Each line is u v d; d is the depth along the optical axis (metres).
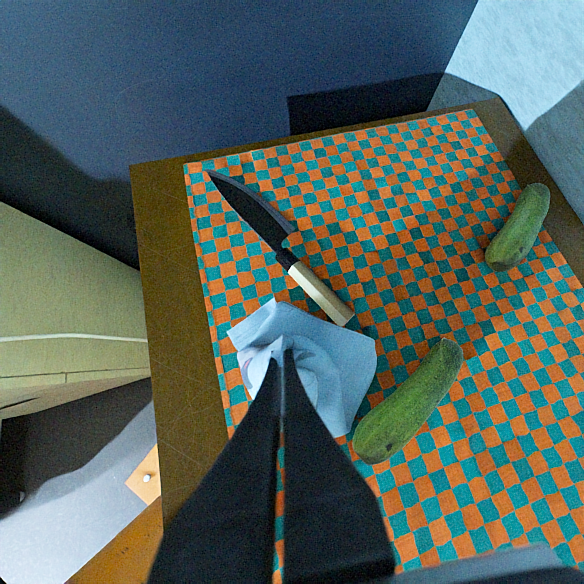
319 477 0.067
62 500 0.841
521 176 0.434
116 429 0.907
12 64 0.390
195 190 0.381
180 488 0.272
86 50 0.397
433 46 0.547
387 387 0.315
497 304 0.359
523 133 0.474
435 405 0.280
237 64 0.467
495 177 0.428
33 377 0.517
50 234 0.638
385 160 0.423
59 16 0.360
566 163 0.423
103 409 0.922
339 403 0.283
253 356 0.246
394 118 0.455
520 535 0.280
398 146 0.434
